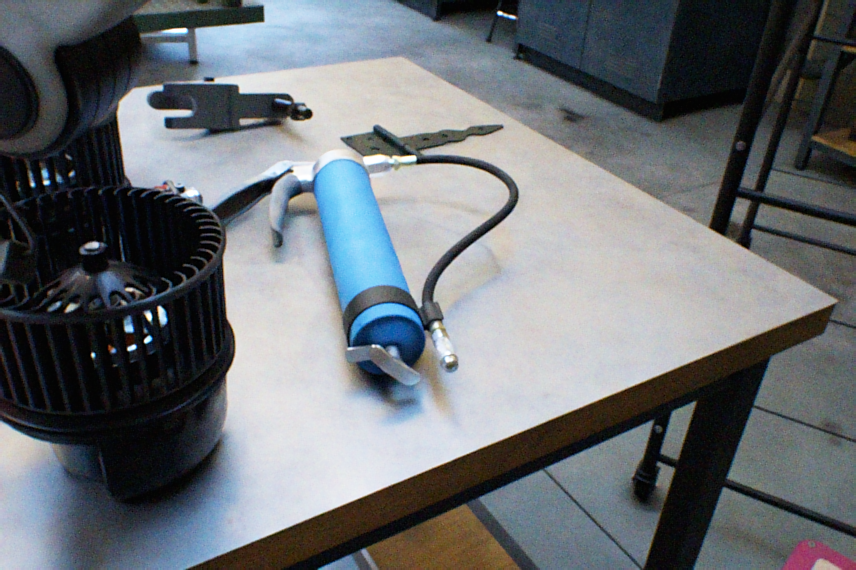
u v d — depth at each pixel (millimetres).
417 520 608
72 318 404
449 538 1254
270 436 557
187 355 472
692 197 2986
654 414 726
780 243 2721
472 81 3959
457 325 683
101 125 619
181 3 2451
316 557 564
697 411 833
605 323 700
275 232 741
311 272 740
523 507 1660
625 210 890
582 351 663
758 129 3644
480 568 1210
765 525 1661
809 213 1268
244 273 731
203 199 848
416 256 776
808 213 1269
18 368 432
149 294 433
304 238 792
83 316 405
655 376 642
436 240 805
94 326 413
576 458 1791
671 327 701
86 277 465
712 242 839
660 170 3179
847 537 1648
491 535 1264
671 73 3497
